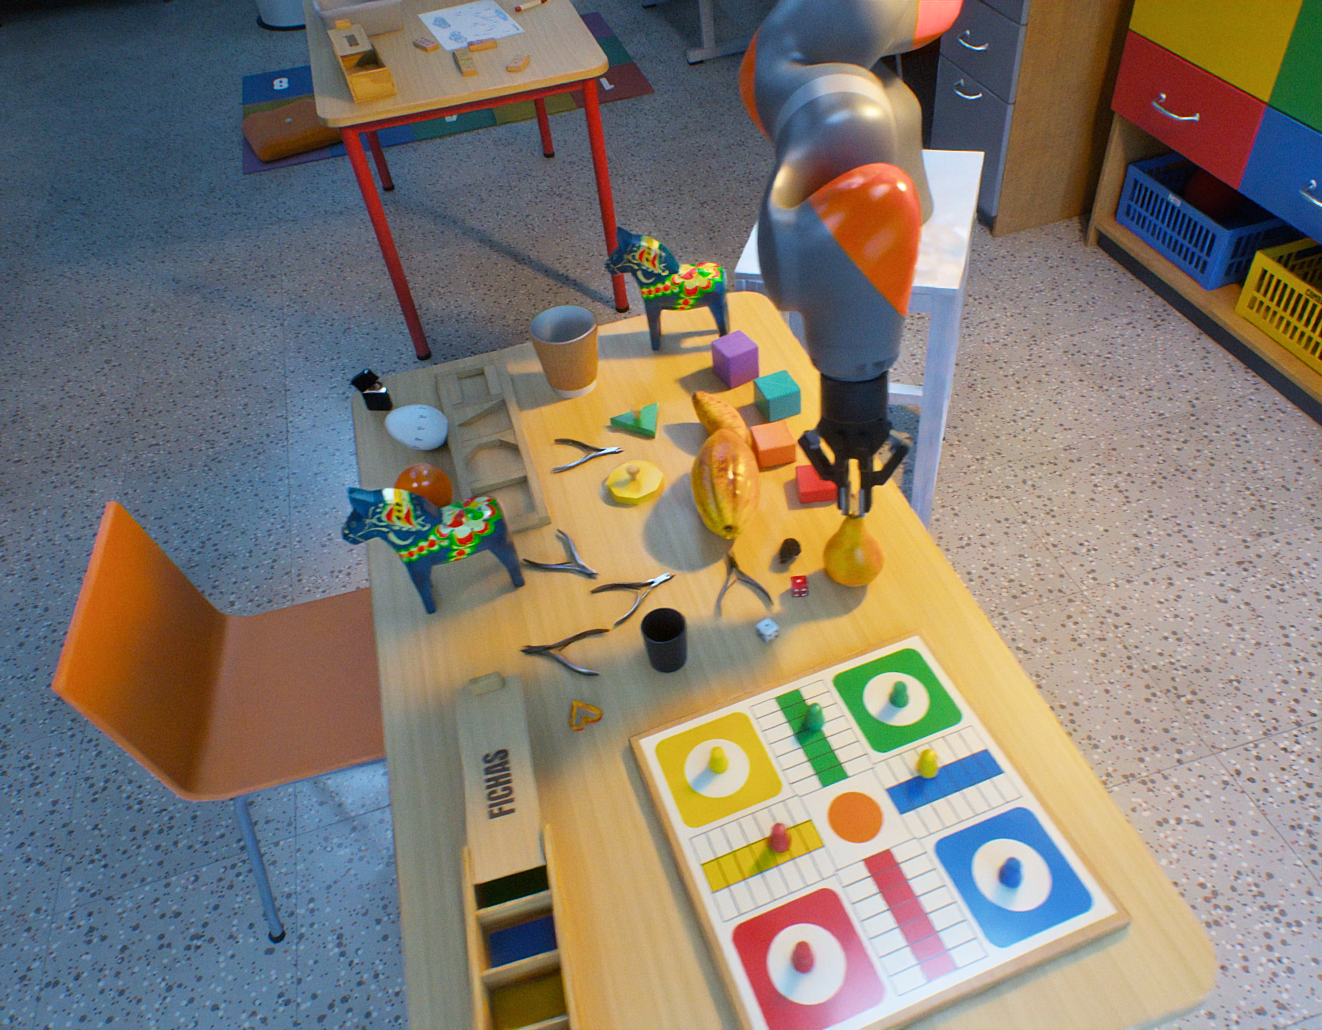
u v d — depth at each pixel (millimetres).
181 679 1498
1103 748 1837
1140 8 2521
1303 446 2335
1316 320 2457
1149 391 2516
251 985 1673
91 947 1745
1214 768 1794
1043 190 3018
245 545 2404
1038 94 2801
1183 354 2606
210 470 2612
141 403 2842
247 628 1666
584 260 3198
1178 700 1894
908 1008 878
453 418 1503
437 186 3636
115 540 1442
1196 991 883
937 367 1782
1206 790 1766
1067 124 2892
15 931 1779
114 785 1966
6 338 3133
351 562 2334
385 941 1701
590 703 1141
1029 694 1101
